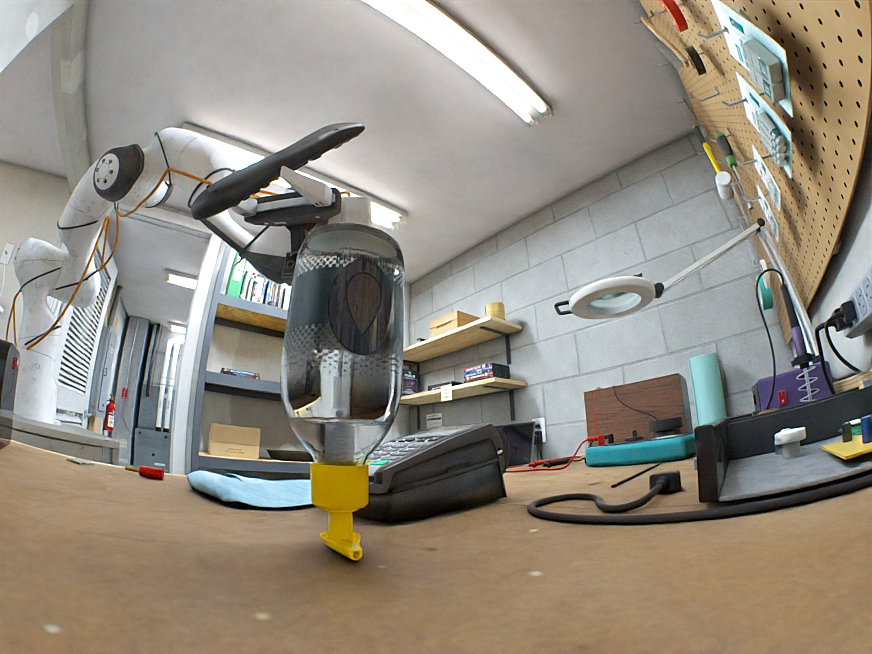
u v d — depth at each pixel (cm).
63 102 57.7
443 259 231.7
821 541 5.5
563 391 149.8
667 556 9.9
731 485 15.0
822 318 42.7
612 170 148.1
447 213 184.2
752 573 6.1
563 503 24.6
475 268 211.6
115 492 15.1
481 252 210.3
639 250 133.3
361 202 46.8
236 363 163.5
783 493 12.0
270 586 8.9
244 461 125.2
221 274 137.9
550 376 156.7
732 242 57.5
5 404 12.3
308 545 14.3
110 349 208.8
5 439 12.0
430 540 16.6
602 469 45.7
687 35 44.8
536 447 153.7
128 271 206.4
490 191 167.3
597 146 134.4
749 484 13.8
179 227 153.9
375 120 122.2
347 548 12.6
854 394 15.6
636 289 61.5
